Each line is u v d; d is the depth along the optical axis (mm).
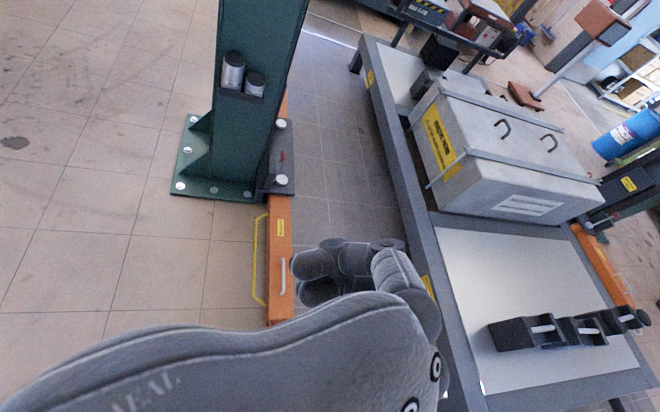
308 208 1630
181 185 1379
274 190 1436
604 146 3810
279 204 1436
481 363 1186
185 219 1336
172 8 2071
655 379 1549
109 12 1819
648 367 1578
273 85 1048
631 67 5015
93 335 1008
